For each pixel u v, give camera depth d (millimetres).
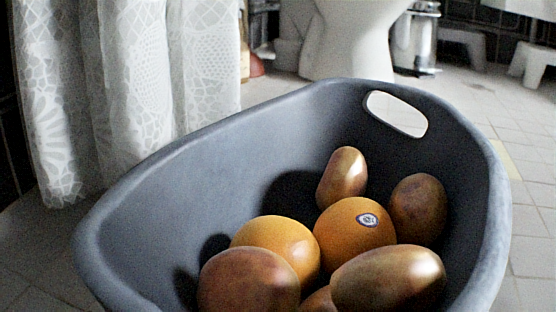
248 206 426
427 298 216
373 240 341
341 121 493
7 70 502
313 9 1178
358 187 411
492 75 1444
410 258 217
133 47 394
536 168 685
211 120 546
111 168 493
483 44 1424
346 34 1091
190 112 536
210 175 375
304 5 1188
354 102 491
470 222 296
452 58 1706
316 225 377
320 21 1149
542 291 377
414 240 363
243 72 1151
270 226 333
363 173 414
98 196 593
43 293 388
